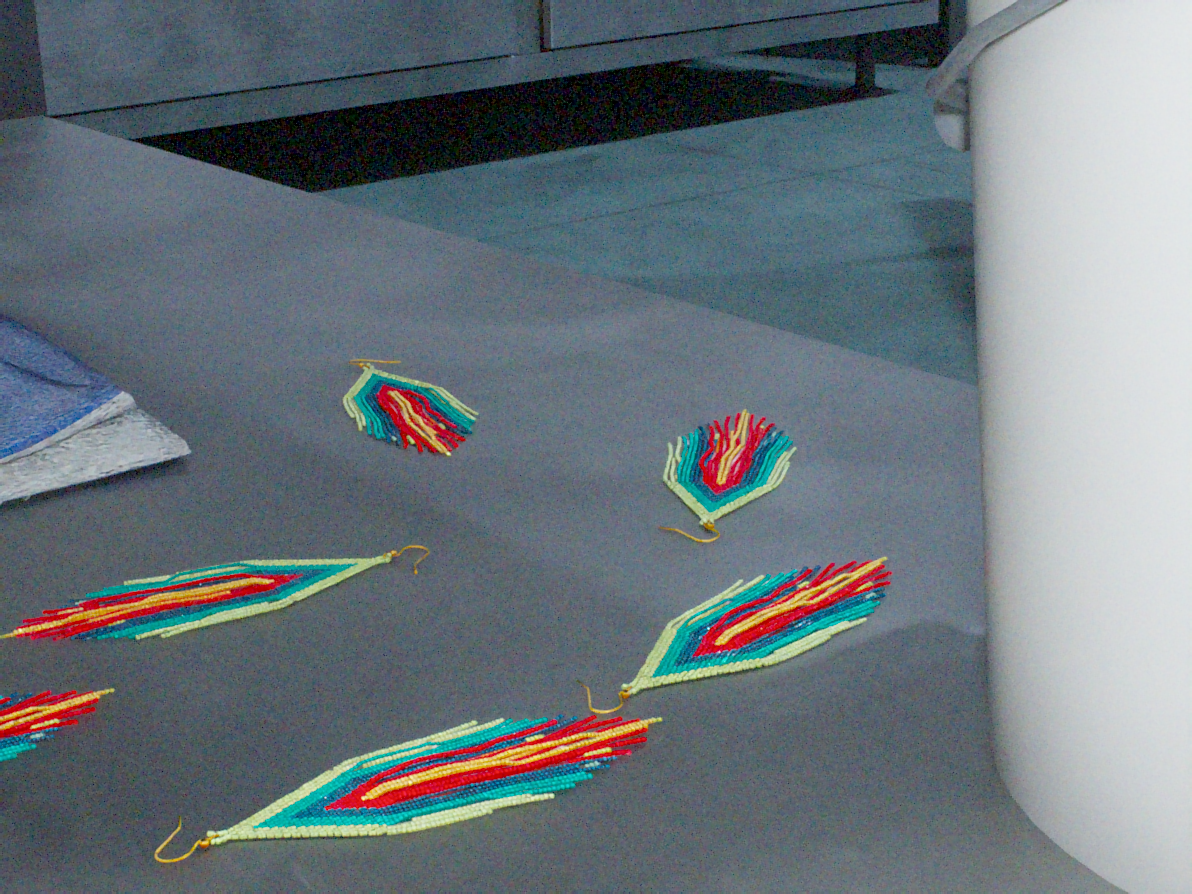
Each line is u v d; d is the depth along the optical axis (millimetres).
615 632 571
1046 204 407
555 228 1954
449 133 2458
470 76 2190
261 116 2047
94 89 1913
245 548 640
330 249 1024
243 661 560
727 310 1654
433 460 714
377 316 900
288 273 979
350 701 534
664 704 527
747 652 553
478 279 958
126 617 584
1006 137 419
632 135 2411
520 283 948
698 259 1821
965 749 499
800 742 505
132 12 1918
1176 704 409
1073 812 446
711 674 542
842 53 2997
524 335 864
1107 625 419
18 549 644
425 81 2156
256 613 589
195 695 540
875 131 2392
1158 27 367
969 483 677
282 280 966
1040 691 449
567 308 903
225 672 553
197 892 446
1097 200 391
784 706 524
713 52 2391
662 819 471
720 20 2362
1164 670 409
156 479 704
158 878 452
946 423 737
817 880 444
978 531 636
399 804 479
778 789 483
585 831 467
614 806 477
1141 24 370
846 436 727
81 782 496
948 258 1799
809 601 583
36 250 1040
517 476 696
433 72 2160
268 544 642
